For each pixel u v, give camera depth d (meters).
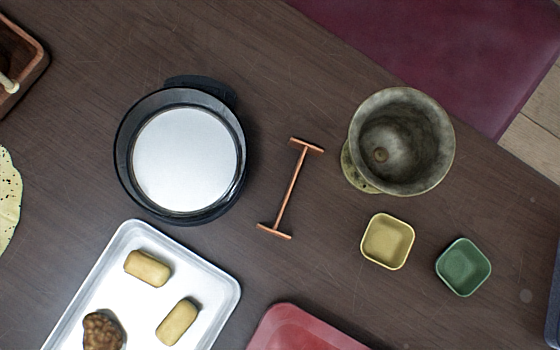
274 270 0.610
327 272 0.614
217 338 0.597
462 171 0.641
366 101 0.529
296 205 0.621
